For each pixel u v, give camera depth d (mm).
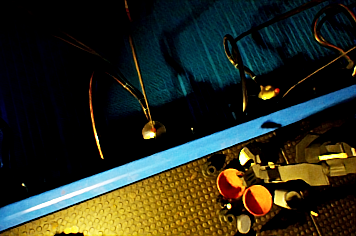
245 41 1916
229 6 1993
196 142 688
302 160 765
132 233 636
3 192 740
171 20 1857
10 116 1481
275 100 983
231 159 737
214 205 691
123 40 1749
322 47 2029
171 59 1762
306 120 819
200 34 1864
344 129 834
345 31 2122
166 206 669
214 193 700
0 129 898
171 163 676
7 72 1544
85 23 1731
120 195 657
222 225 679
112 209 644
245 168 662
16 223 590
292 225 711
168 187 684
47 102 1531
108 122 1558
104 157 745
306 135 793
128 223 641
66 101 1560
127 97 1634
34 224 606
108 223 634
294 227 711
